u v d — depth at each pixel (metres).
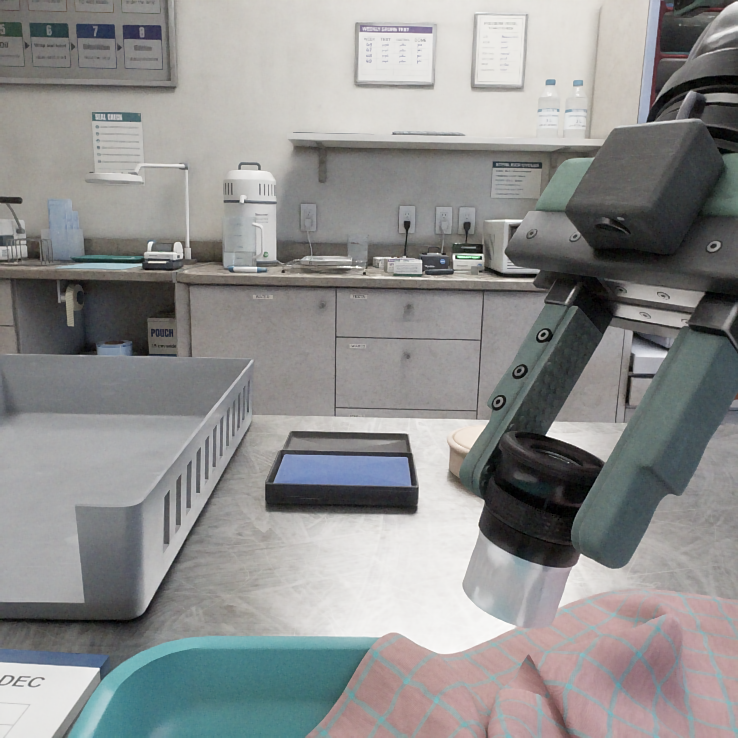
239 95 2.794
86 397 0.653
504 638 0.323
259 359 2.392
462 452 0.517
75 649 0.311
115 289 2.957
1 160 2.857
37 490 0.478
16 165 2.861
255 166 2.853
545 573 0.205
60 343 2.759
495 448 0.226
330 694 0.268
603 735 0.241
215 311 2.357
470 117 2.804
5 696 0.270
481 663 0.304
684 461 0.191
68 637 0.319
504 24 2.718
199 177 2.865
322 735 0.253
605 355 2.378
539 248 0.243
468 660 0.305
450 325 2.360
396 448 0.586
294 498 0.471
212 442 0.474
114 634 0.322
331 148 2.835
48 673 0.284
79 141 2.838
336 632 0.327
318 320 2.361
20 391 0.652
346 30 2.738
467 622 0.338
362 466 0.511
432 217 2.892
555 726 0.252
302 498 0.471
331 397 2.419
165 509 0.370
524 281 2.306
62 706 0.265
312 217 2.886
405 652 0.264
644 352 2.412
